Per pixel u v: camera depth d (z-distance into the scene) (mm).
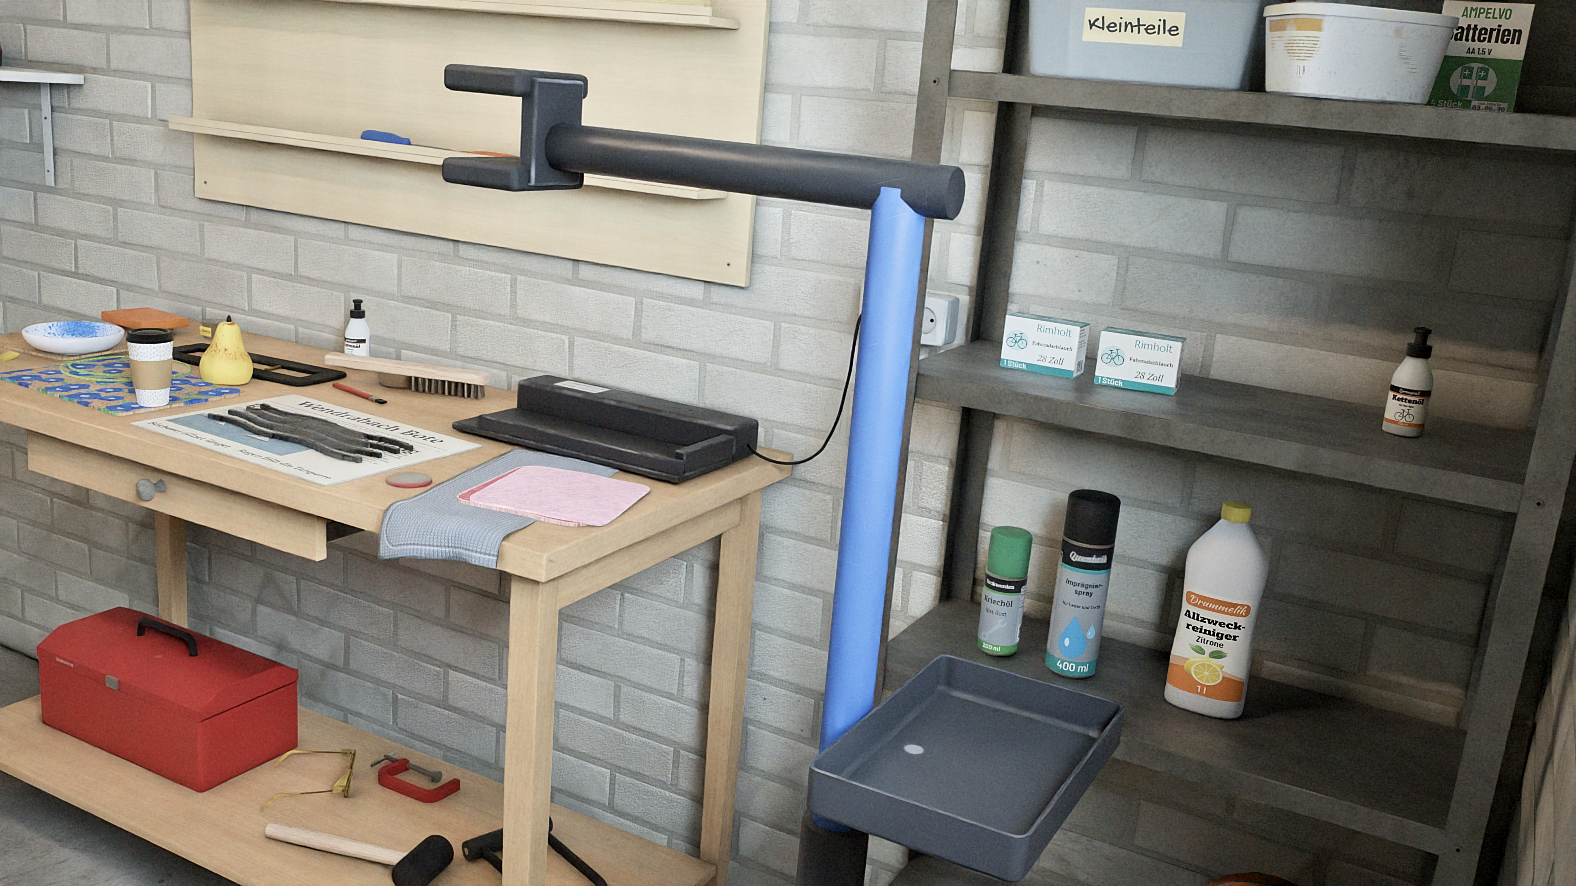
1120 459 1839
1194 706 1664
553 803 2337
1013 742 1037
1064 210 1812
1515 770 1675
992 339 1887
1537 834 1346
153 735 2301
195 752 2255
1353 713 1707
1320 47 1340
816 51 1939
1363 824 1477
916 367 1623
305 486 1723
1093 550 1691
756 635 2174
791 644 2145
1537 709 1640
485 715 2489
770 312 2056
